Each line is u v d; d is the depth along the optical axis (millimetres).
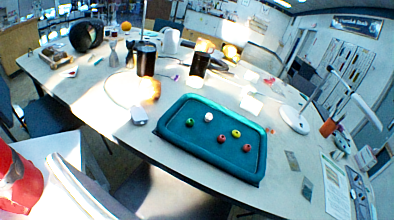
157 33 1005
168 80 511
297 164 337
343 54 1623
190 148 296
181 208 462
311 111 658
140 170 537
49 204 261
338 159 386
